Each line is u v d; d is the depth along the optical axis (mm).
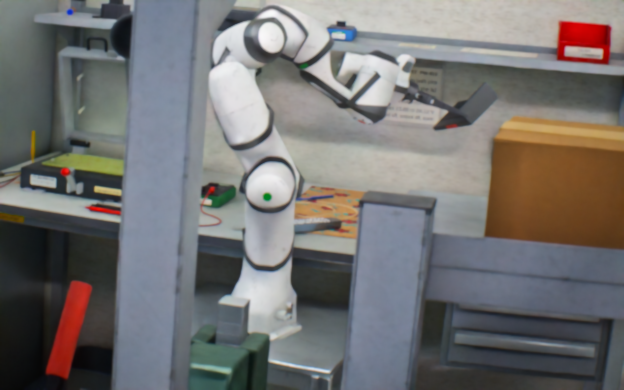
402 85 2899
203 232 2746
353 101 2765
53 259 3605
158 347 663
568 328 2560
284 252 2550
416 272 620
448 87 3342
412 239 620
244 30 2567
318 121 3451
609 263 620
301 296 3478
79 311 1302
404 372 623
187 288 672
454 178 3343
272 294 2522
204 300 2740
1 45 3272
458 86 3334
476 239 640
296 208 3060
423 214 618
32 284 3587
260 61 2565
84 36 3651
